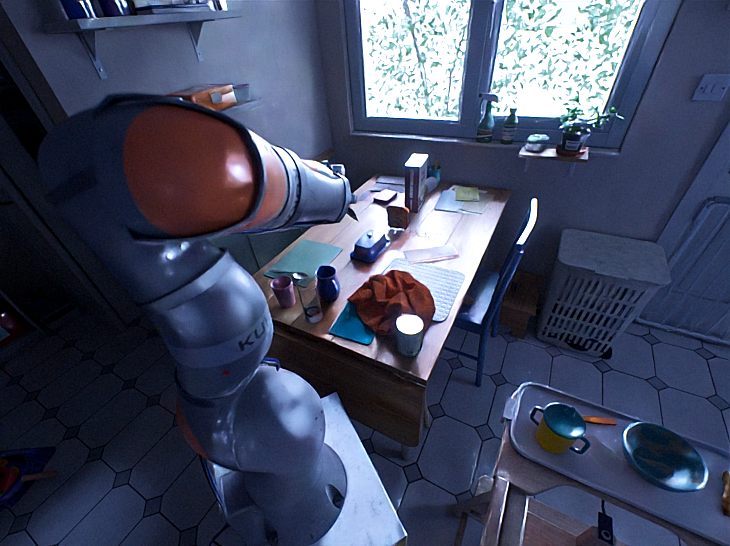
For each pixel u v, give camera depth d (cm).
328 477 71.8
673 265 167.1
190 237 32.0
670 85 124.6
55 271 209.1
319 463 64.7
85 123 27.4
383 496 77.3
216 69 132.0
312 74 181.0
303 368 116.4
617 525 120.0
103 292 206.4
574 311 189.5
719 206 139.4
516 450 71.3
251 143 29.4
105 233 31.4
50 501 141.8
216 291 37.8
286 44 159.7
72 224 32.5
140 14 95.0
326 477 70.8
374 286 110.7
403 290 115.8
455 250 133.6
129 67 106.2
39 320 228.8
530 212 130.4
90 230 31.6
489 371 174.0
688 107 125.7
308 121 188.2
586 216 165.7
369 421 115.7
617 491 63.6
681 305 176.5
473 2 141.7
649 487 63.7
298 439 50.6
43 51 88.3
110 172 26.7
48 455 156.9
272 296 120.8
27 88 95.6
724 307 167.1
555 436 65.5
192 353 38.5
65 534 131.8
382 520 73.6
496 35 146.3
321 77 188.1
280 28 154.2
